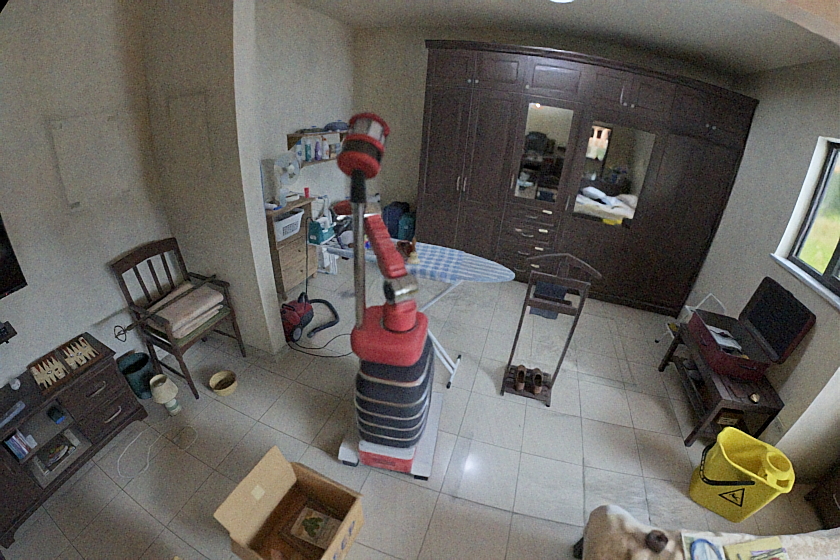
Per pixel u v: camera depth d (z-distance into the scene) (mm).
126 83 1429
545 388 2305
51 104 1051
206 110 1530
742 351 2024
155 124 1676
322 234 2086
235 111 1487
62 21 920
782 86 1844
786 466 1214
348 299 3209
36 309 1212
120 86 1400
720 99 2334
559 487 1662
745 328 2058
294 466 1375
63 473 1126
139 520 1155
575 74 2674
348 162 1075
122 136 1527
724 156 2577
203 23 1291
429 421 1848
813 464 1411
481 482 1680
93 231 1501
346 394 2157
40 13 793
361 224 1211
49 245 1244
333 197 4176
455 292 3523
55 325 1336
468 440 1926
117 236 1670
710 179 2720
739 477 1294
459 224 3707
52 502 1032
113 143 1484
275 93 2707
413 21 3168
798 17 699
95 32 1119
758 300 2055
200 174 1745
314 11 2775
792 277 1745
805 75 1556
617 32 2489
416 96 3757
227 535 1233
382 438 1566
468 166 3379
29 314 1173
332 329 2767
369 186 4490
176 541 1133
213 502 1357
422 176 3570
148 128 1683
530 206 3387
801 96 1634
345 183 4375
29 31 785
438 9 2698
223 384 2058
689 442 1863
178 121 1615
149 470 1402
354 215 1190
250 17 1339
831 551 736
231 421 1818
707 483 1409
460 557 1312
